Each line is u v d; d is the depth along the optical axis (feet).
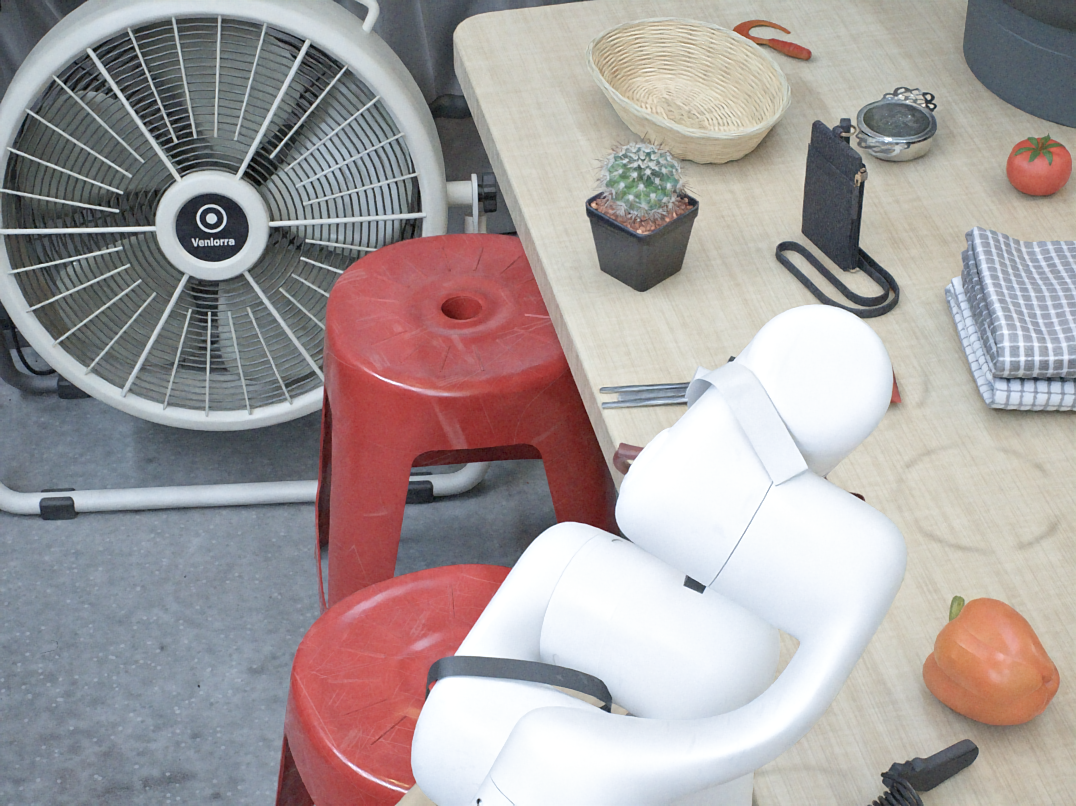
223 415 9.474
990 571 5.854
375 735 6.745
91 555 9.566
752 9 8.010
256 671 9.057
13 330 10.225
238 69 8.885
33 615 9.297
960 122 7.456
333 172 9.065
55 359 9.315
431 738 4.678
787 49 7.744
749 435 3.795
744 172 7.237
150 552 9.579
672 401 6.348
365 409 8.092
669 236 6.675
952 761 5.278
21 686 8.998
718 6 8.026
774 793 5.293
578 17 7.970
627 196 6.612
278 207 9.094
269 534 9.662
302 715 6.820
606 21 7.949
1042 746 5.401
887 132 7.406
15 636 9.207
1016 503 6.050
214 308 10.730
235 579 9.455
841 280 6.802
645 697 4.726
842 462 6.177
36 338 9.274
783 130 7.421
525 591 4.799
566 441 8.189
